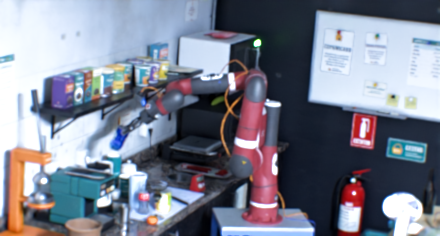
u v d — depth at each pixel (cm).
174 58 590.8
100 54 501.7
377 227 626.5
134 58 539.5
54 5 452.3
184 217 491.7
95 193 439.5
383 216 623.7
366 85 611.0
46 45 451.1
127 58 531.4
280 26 626.7
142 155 563.7
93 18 488.9
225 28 641.1
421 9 591.3
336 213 623.0
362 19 604.5
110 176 443.6
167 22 573.2
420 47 594.2
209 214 525.3
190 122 595.6
